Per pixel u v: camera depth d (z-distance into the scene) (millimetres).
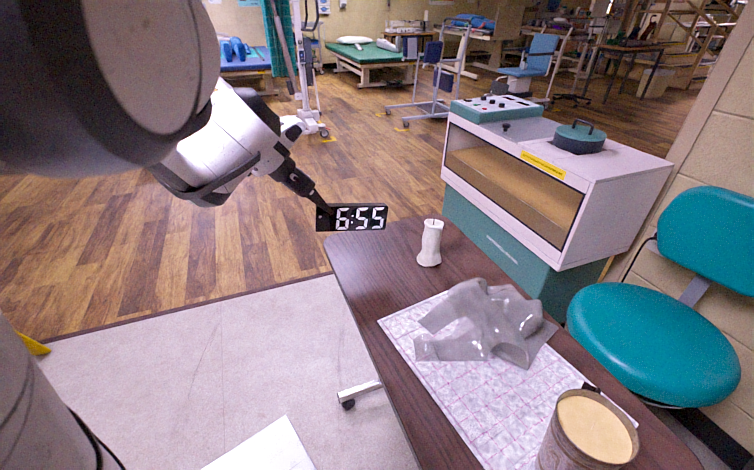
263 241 2210
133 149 122
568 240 1119
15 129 98
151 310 1724
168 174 382
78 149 109
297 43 3427
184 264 2018
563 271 1276
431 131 4006
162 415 1296
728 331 1096
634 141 3765
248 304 1761
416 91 5659
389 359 627
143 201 2626
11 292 1823
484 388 578
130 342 1566
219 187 482
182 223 2378
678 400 824
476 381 588
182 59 126
